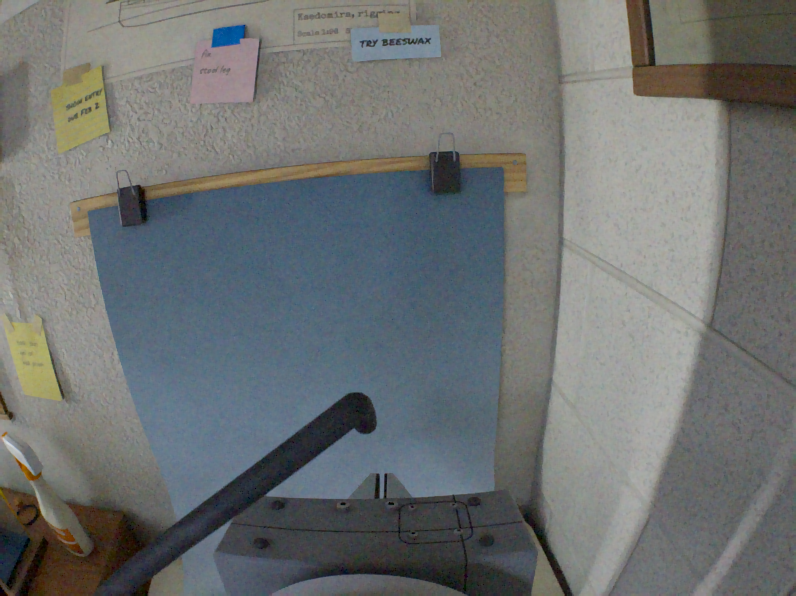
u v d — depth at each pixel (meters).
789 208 0.205
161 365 0.528
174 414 0.552
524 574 0.146
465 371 0.588
